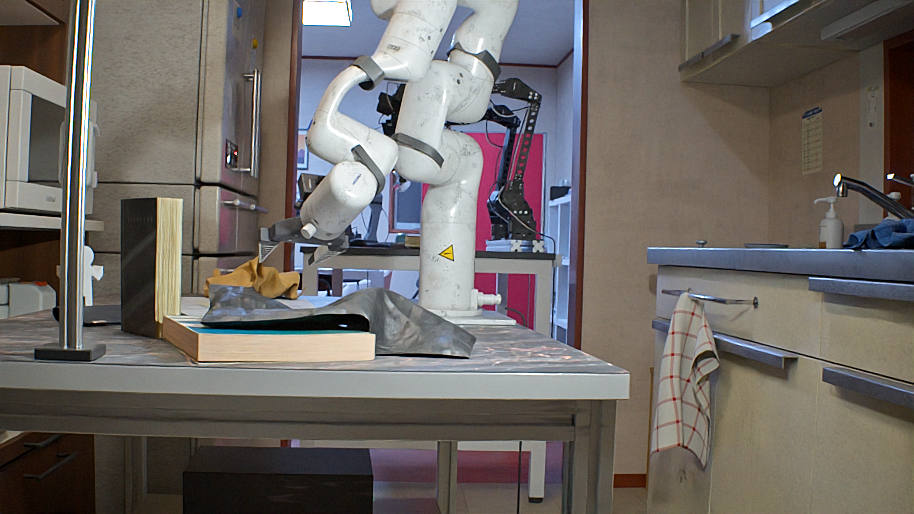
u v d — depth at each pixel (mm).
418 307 1131
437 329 1092
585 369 949
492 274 6139
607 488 941
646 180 3200
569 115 7051
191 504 1463
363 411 910
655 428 2012
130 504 2050
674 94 3203
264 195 3122
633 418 3210
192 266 2366
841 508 1408
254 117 2658
